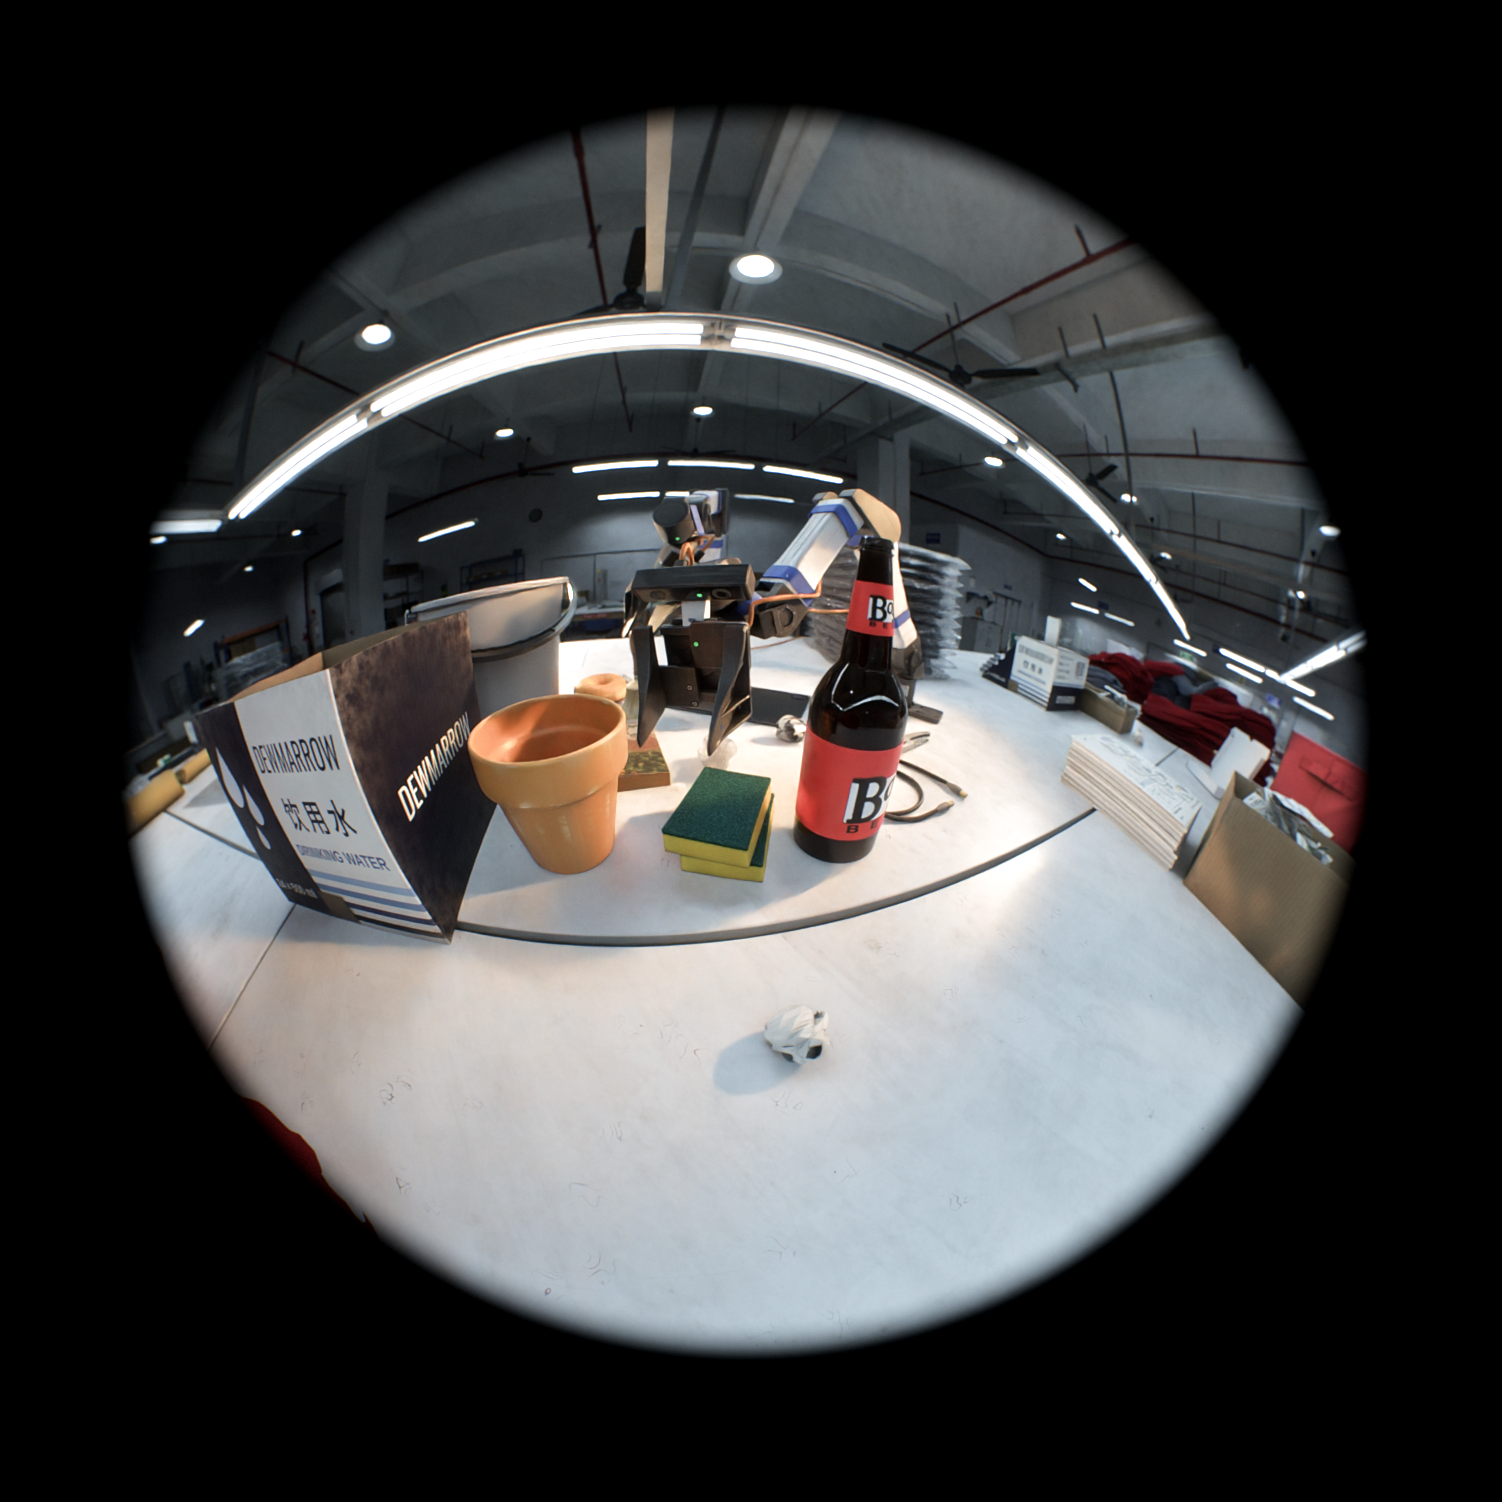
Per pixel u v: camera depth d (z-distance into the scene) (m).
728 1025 0.177
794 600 0.473
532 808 0.226
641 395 3.491
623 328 0.469
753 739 0.567
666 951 0.231
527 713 0.318
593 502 6.043
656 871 0.308
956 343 1.794
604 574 6.659
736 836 0.292
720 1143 0.094
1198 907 0.124
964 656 1.462
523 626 0.414
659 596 0.362
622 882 0.291
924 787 0.453
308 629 4.188
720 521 0.781
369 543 3.002
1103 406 1.338
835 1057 0.151
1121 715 0.689
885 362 0.626
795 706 0.685
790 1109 0.118
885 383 0.760
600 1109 0.104
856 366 0.676
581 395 3.182
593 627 6.367
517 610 0.396
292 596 3.536
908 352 1.340
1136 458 1.590
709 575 0.338
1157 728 0.753
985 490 7.149
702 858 0.295
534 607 0.421
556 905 0.253
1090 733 0.685
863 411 4.039
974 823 0.376
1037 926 0.218
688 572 0.344
